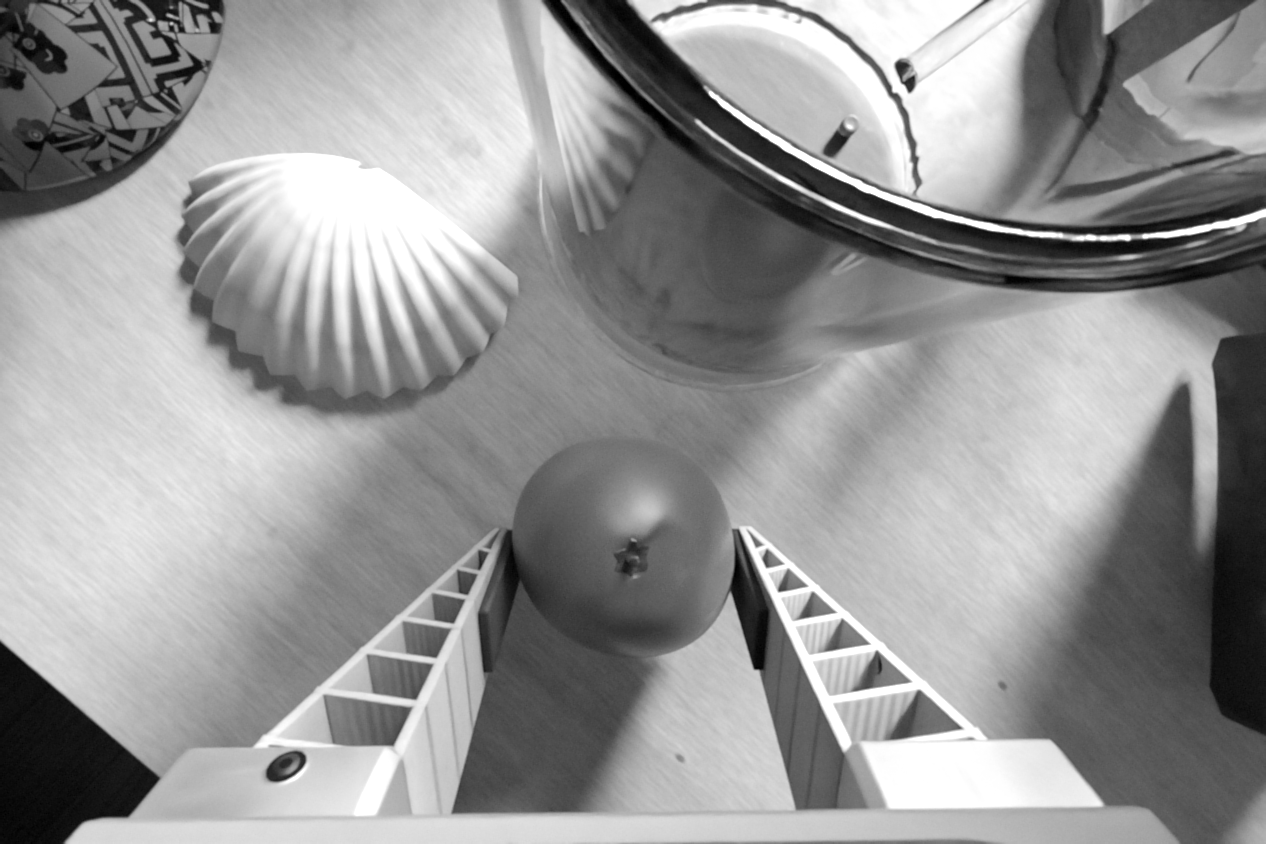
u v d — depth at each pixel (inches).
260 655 6.27
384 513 6.27
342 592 6.28
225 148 6.04
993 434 6.54
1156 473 6.65
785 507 6.47
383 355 5.86
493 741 6.42
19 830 44.86
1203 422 6.65
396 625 4.00
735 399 6.39
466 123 6.15
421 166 6.14
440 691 3.51
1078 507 6.62
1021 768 2.66
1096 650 6.70
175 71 5.71
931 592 6.58
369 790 2.55
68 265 6.02
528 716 6.43
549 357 6.28
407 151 6.13
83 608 6.16
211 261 5.71
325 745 2.96
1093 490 6.62
